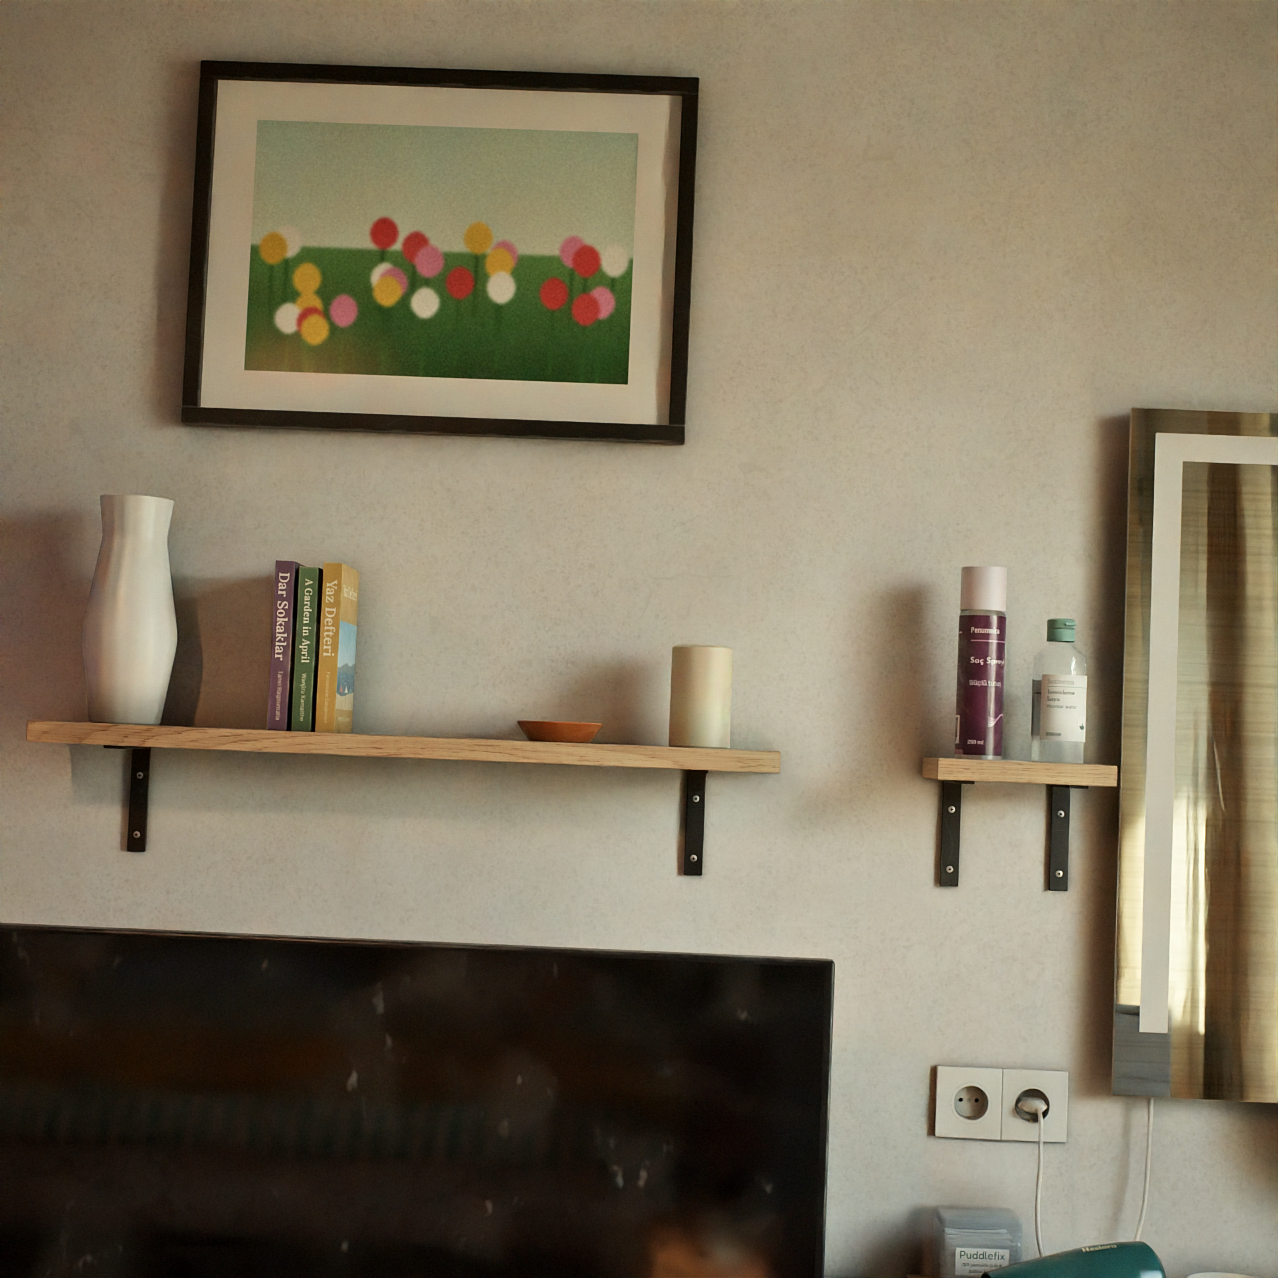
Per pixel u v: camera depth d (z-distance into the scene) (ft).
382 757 7.463
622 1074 6.676
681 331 7.452
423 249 7.525
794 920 7.402
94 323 7.576
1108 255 7.522
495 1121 6.675
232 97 7.571
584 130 7.540
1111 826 7.401
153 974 6.722
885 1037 7.372
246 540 7.519
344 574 7.091
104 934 6.734
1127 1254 6.686
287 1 7.634
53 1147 6.696
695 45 7.596
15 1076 6.711
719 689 7.106
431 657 7.481
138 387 7.559
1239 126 7.541
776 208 7.555
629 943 7.408
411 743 6.962
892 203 7.548
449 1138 6.674
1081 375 7.498
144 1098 6.699
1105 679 7.432
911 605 7.461
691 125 7.495
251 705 7.483
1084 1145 7.337
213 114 7.532
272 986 6.713
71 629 7.511
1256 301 7.503
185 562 7.518
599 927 7.414
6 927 6.742
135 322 7.573
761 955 7.397
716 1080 6.669
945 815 7.392
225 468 7.536
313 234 7.536
